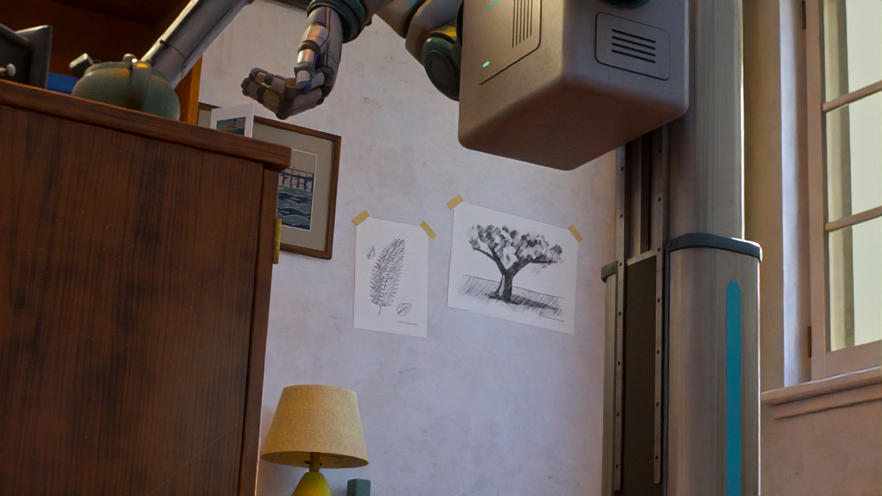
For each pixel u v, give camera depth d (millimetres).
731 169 1904
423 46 2108
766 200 4336
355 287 4128
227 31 4088
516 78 1869
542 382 4372
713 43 1933
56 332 1469
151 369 1510
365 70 4280
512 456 4274
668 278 1868
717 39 1938
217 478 1522
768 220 4315
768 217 4318
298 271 4055
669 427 1821
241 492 1534
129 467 1479
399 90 4323
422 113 4347
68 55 3816
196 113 3642
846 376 3896
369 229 4185
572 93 1793
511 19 1901
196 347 1538
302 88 1672
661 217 1896
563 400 4396
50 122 1507
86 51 3843
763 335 4253
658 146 1926
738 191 1904
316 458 3795
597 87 1788
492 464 4236
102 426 1474
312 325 4044
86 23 3857
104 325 1495
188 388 1525
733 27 1954
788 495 4066
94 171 1520
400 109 4313
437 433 4169
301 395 3758
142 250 1529
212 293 1558
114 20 3897
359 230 4169
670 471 1805
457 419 4209
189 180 1570
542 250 4459
